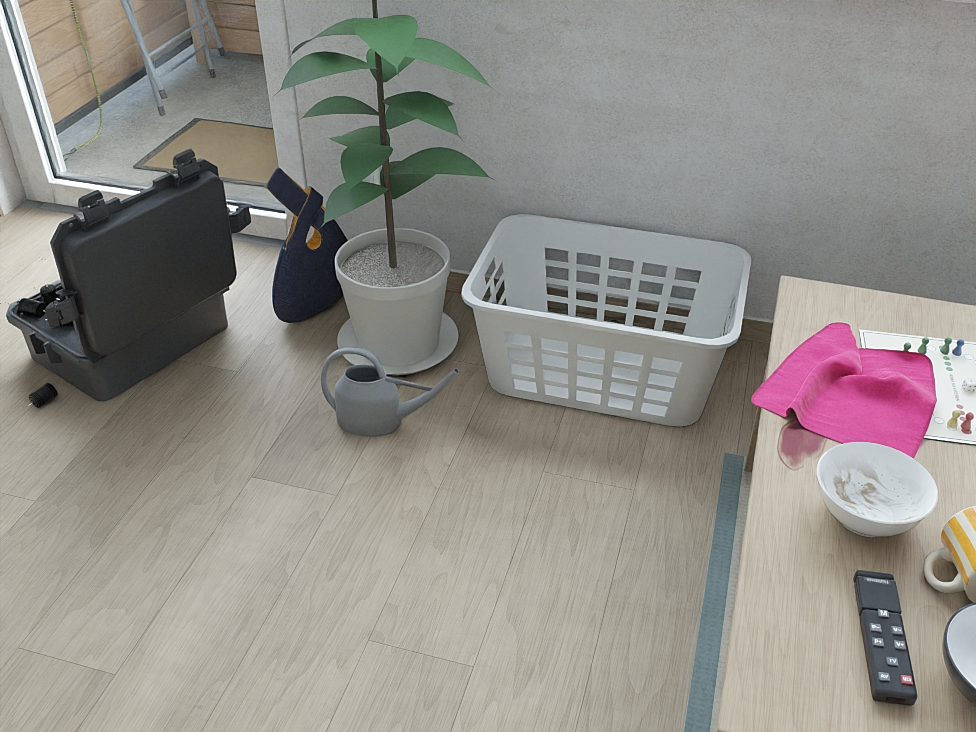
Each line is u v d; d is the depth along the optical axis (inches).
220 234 85.95
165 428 83.35
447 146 90.50
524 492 77.47
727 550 72.53
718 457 80.69
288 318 93.46
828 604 46.75
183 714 61.97
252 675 64.23
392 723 61.51
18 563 71.64
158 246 80.78
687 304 90.56
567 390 87.25
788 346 62.94
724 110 81.15
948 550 47.82
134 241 78.53
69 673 64.31
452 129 75.98
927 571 47.72
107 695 63.03
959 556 46.58
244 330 94.57
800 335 63.89
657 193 87.35
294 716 61.88
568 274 92.48
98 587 69.92
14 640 66.34
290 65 93.84
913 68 75.04
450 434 82.84
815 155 81.24
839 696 42.82
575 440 82.29
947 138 77.43
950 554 47.68
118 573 70.93
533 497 77.04
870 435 56.12
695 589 69.91
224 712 62.09
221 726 61.32
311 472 79.19
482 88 86.07
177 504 76.35
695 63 79.51
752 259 88.59
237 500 76.71
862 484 52.28
